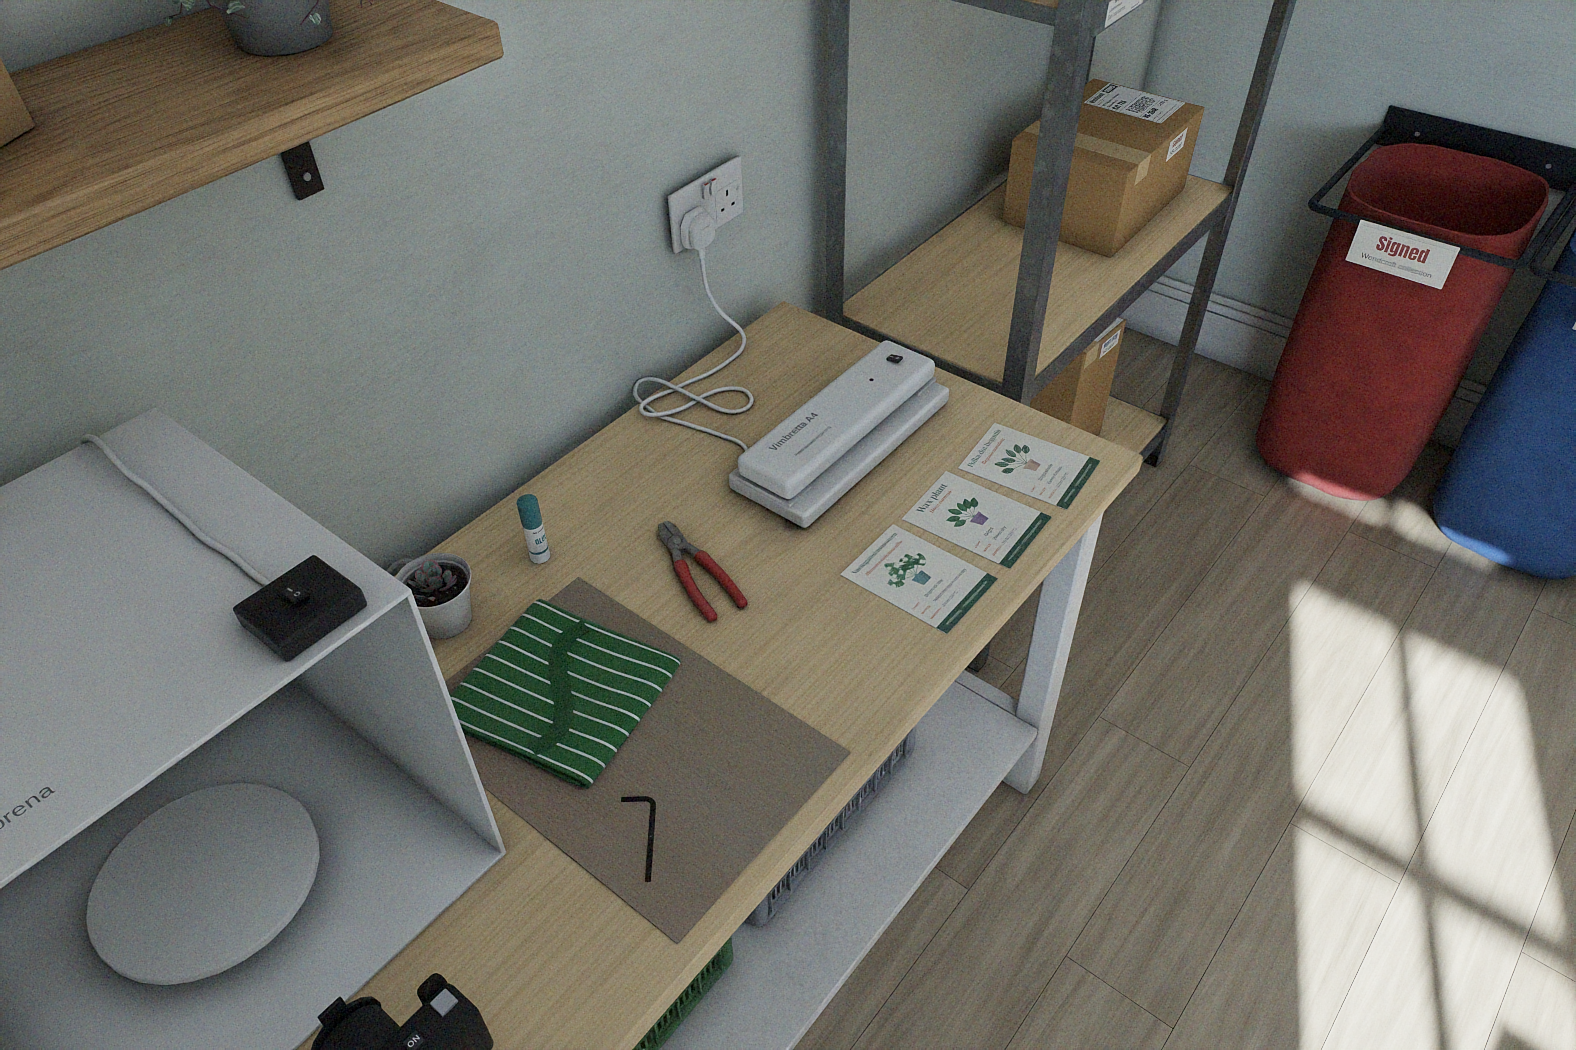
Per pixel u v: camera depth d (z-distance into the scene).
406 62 0.913
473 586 1.399
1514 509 2.287
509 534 1.461
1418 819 2.000
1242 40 2.488
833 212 1.804
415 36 0.943
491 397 1.459
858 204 1.939
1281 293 2.749
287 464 1.262
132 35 0.952
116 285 1.036
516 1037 1.013
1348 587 2.382
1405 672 2.224
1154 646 2.283
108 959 1.028
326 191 1.156
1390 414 2.341
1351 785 2.050
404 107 1.183
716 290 1.732
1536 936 1.850
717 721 1.244
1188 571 2.424
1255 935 1.858
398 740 1.143
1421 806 2.018
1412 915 1.878
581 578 1.404
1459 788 2.042
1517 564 2.356
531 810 1.172
